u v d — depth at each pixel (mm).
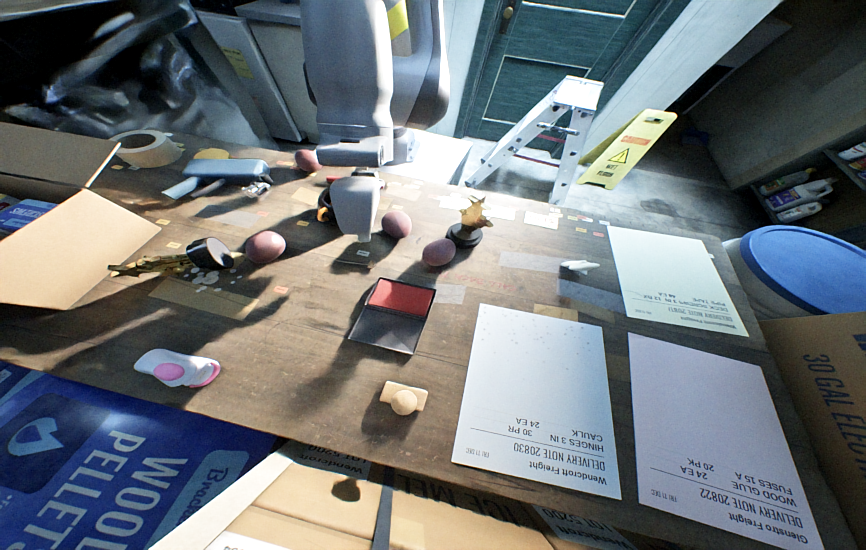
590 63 1559
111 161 576
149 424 454
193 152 613
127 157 541
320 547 197
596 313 441
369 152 245
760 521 299
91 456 419
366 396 346
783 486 320
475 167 2009
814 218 1668
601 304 452
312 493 258
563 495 301
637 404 362
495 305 436
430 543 229
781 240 556
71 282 379
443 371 370
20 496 388
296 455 319
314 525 219
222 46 1395
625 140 1658
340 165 251
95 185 531
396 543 221
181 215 501
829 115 1637
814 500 315
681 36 1300
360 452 311
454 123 2061
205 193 516
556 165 1471
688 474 320
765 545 289
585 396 363
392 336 392
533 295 453
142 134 572
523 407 350
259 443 480
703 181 2112
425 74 301
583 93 1250
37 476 402
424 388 356
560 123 1951
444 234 520
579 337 413
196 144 632
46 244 343
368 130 267
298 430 319
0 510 379
